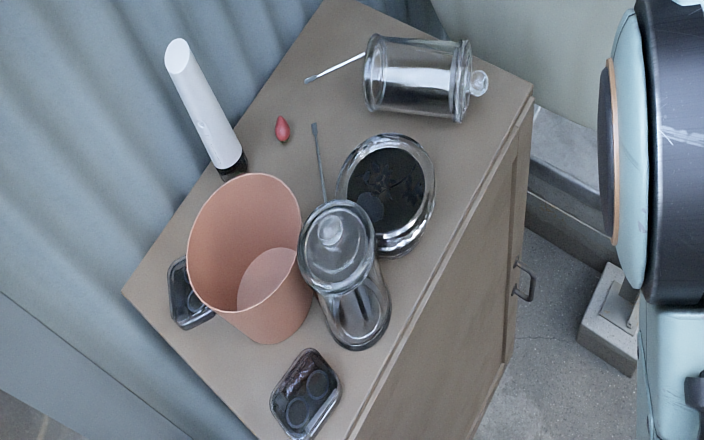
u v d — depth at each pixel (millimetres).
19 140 592
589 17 745
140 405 880
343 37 848
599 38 757
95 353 778
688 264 134
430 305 670
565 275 1455
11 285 640
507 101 732
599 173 162
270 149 791
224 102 826
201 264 634
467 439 1244
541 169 1289
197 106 676
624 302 1293
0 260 627
